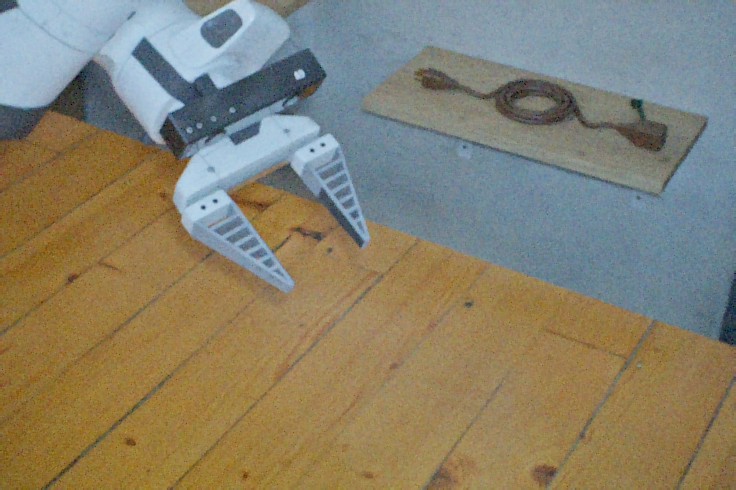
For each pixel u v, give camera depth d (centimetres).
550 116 173.3
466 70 187.9
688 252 191.0
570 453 106.9
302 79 86.7
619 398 113.0
